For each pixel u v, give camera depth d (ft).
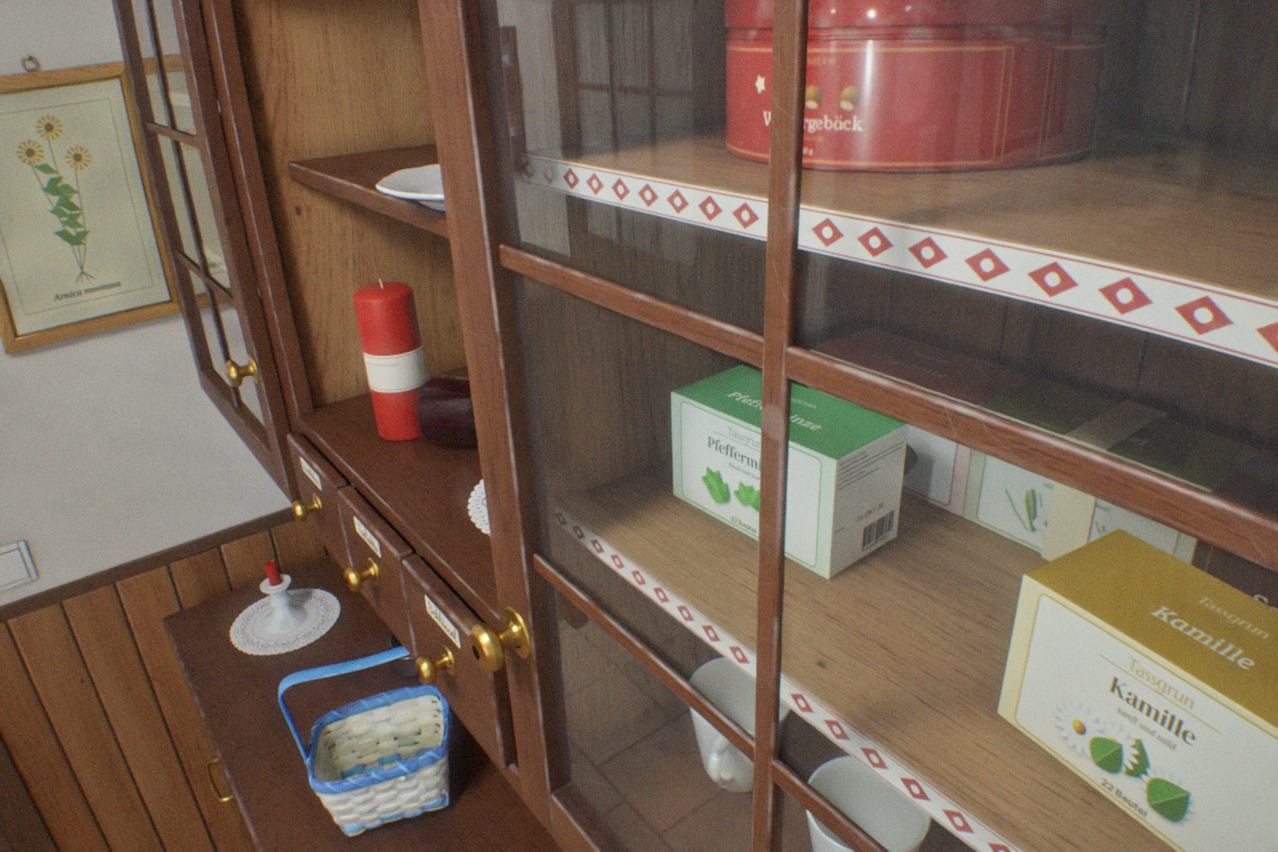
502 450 1.631
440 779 3.717
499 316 1.491
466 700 2.347
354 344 3.379
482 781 3.996
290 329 3.161
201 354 4.504
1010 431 0.758
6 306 4.400
